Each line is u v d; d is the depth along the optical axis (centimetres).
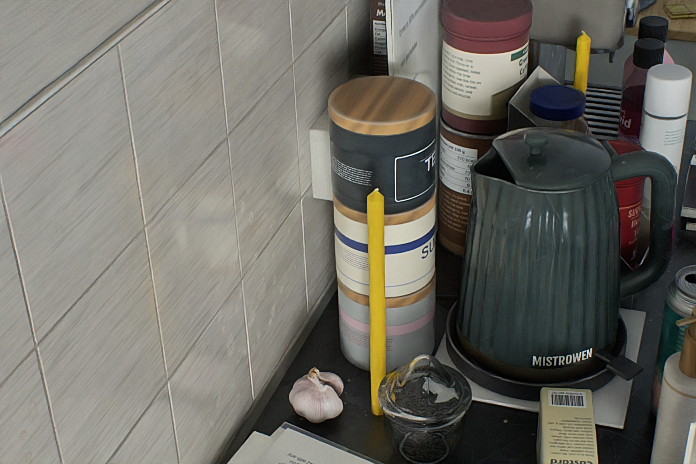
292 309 126.5
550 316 115.1
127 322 90.5
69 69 78.2
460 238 141.4
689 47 231.6
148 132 88.8
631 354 125.4
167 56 89.8
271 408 120.8
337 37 126.3
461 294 122.5
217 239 104.3
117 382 90.5
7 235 73.2
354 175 112.4
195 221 99.4
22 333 76.6
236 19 100.7
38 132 74.7
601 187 111.5
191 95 94.8
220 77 99.6
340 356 127.5
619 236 119.3
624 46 236.0
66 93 77.1
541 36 142.3
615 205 114.6
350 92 114.1
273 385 123.3
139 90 86.4
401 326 121.4
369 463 109.5
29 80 74.2
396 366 124.1
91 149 81.3
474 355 122.0
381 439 116.4
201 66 95.7
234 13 100.2
